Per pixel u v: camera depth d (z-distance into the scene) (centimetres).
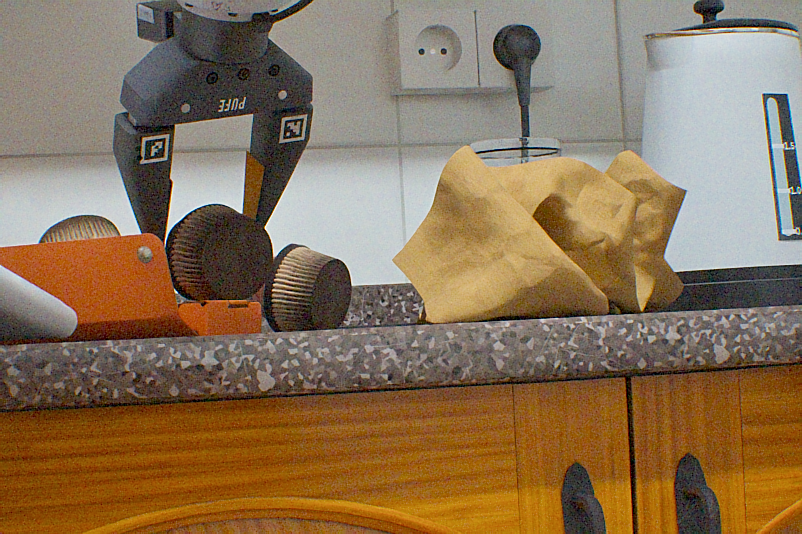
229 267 115.0
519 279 105.4
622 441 95.2
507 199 106.3
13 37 145.6
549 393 94.3
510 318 110.0
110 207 146.8
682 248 135.1
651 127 138.8
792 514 97.3
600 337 92.9
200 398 88.0
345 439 91.5
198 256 113.9
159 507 88.9
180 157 148.5
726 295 132.0
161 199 113.8
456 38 151.5
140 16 116.5
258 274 116.4
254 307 116.1
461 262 108.7
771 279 131.8
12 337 102.9
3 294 97.7
